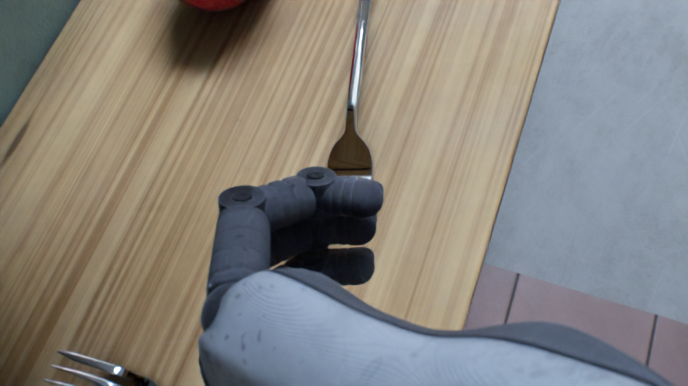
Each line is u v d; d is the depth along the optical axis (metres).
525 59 0.295
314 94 0.314
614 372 0.089
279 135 0.308
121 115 0.337
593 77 1.155
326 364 0.105
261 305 0.114
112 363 0.276
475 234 0.264
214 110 0.324
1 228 0.322
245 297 0.117
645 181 1.050
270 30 0.339
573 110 1.136
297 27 0.336
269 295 0.115
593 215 1.045
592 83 1.150
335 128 0.303
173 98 0.334
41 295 0.299
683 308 0.953
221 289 0.127
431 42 0.312
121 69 0.352
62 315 0.292
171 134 0.324
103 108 0.342
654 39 1.160
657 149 1.069
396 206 0.278
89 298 0.293
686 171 1.042
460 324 0.249
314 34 0.331
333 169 0.290
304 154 0.300
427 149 0.286
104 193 0.317
